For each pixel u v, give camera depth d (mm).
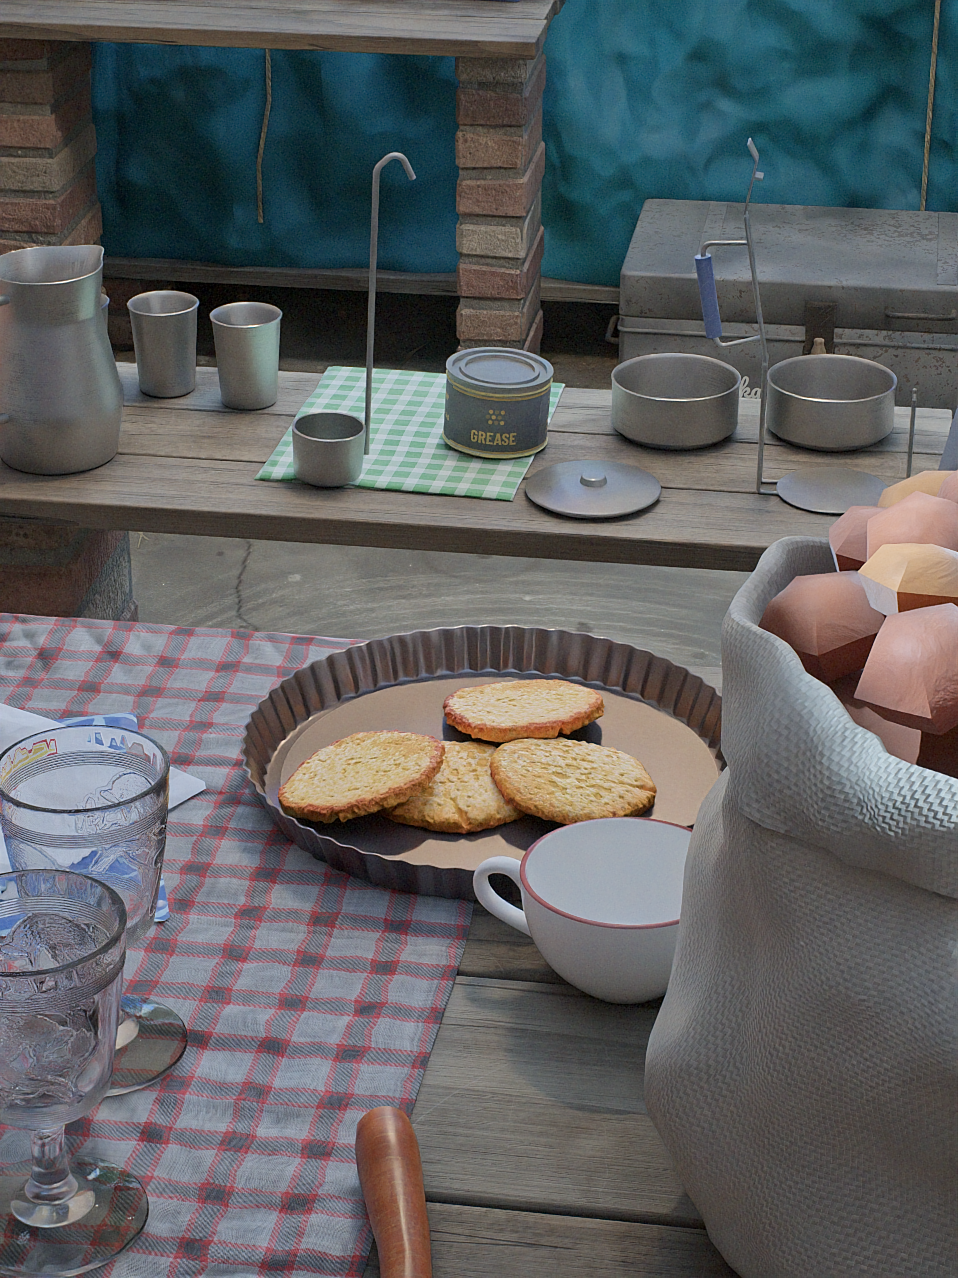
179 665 1638
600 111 4624
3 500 2537
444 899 1405
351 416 2572
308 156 4758
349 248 4812
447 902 1402
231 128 4683
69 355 2532
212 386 2784
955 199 4557
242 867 1432
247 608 3972
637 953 1279
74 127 4413
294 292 5205
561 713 1534
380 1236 1139
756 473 2583
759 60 4545
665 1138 1130
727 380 2684
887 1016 1020
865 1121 1048
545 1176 1203
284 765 1527
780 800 1019
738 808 1031
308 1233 1167
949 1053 1003
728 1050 1093
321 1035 1297
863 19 4464
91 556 2707
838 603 1055
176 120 4709
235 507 2513
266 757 1528
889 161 4602
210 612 3960
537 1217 1179
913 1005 1012
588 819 1448
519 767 1481
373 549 4152
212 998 1324
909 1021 1013
